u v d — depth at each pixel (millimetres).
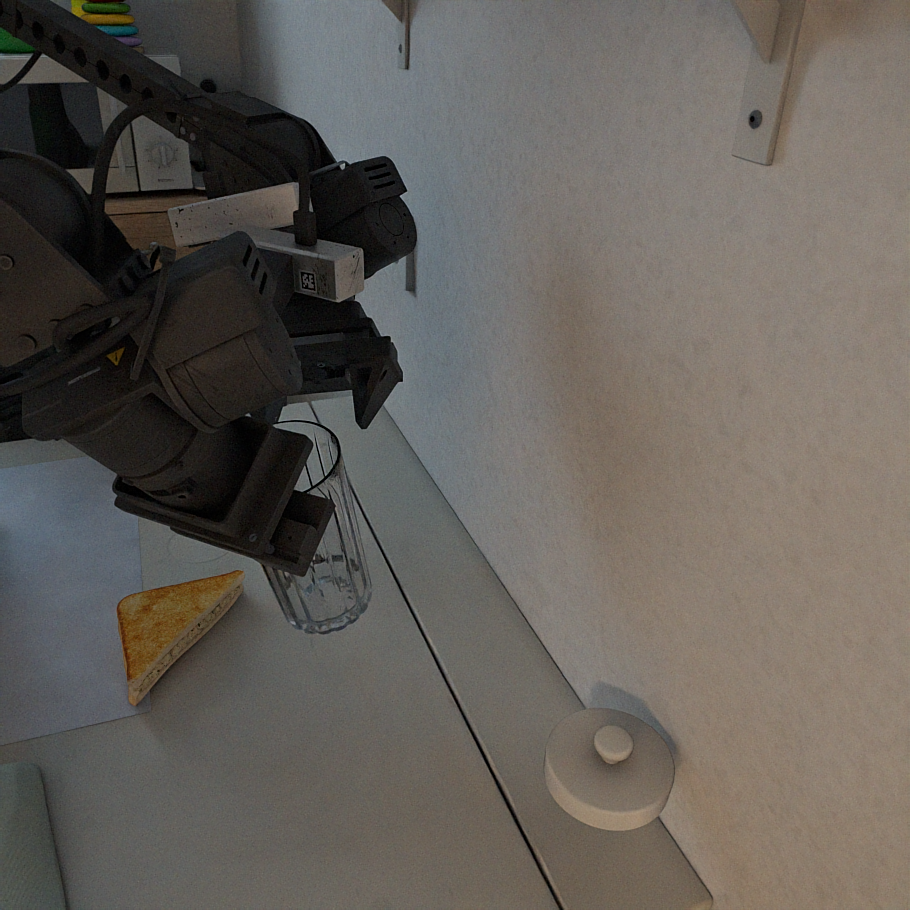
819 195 315
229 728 558
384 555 751
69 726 550
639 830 501
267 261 426
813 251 322
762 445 370
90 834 479
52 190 324
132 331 324
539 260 554
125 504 440
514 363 620
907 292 283
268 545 417
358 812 504
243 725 561
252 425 427
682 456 431
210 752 539
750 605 395
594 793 441
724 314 381
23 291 304
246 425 431
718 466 403
